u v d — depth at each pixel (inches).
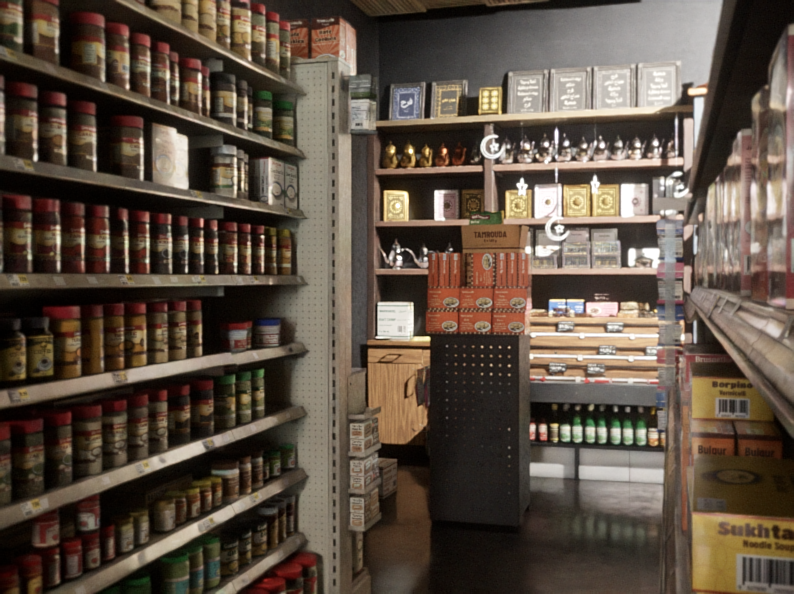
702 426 40.46
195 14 110.31
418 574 170.65
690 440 40.59
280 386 142.19
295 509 141.84
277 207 131.24
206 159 143.88
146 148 101.63
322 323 140.07
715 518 22.48
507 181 290.53
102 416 94.42
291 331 141.52
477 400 202.75
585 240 279.23
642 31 278.81
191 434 113.10
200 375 120.77
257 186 130.76
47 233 84.29
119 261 95.72
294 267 141.20
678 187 262.93
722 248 52.26
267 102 130.05
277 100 141.11
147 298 109.91
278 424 130.13
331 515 140.07
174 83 107.22
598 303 276.50
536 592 160.78
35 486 82.37
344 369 141.54
